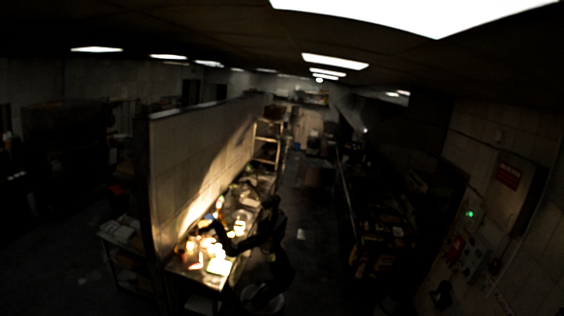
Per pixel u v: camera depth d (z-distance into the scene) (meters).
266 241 1.984
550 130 1.038
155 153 1.571
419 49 0.899
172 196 1.896
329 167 5.622
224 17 0.956
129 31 1.327
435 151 2.847
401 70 1.721
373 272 2.854
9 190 2.102
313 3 0.643
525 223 1.144
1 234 1.891
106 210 3.657
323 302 2.656
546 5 0.194
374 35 0.879
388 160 5.100
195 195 2.357
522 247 1.133
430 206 2.642
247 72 9.060
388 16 0.608
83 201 3.468
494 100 1.665
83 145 3.333
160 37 1.646
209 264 1.971
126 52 3.268
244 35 1.394
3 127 2.846
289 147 9.326
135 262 2.060
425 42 0.763
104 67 4.381
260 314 2.150
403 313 2.245
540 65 0.450
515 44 0.422
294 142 9.461
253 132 4.365
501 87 1.036
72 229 2.913
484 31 0.448
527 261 1.034
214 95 10.505
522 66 0.548
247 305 2.243
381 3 0.523
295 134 9.374
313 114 9.060
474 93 1.723
